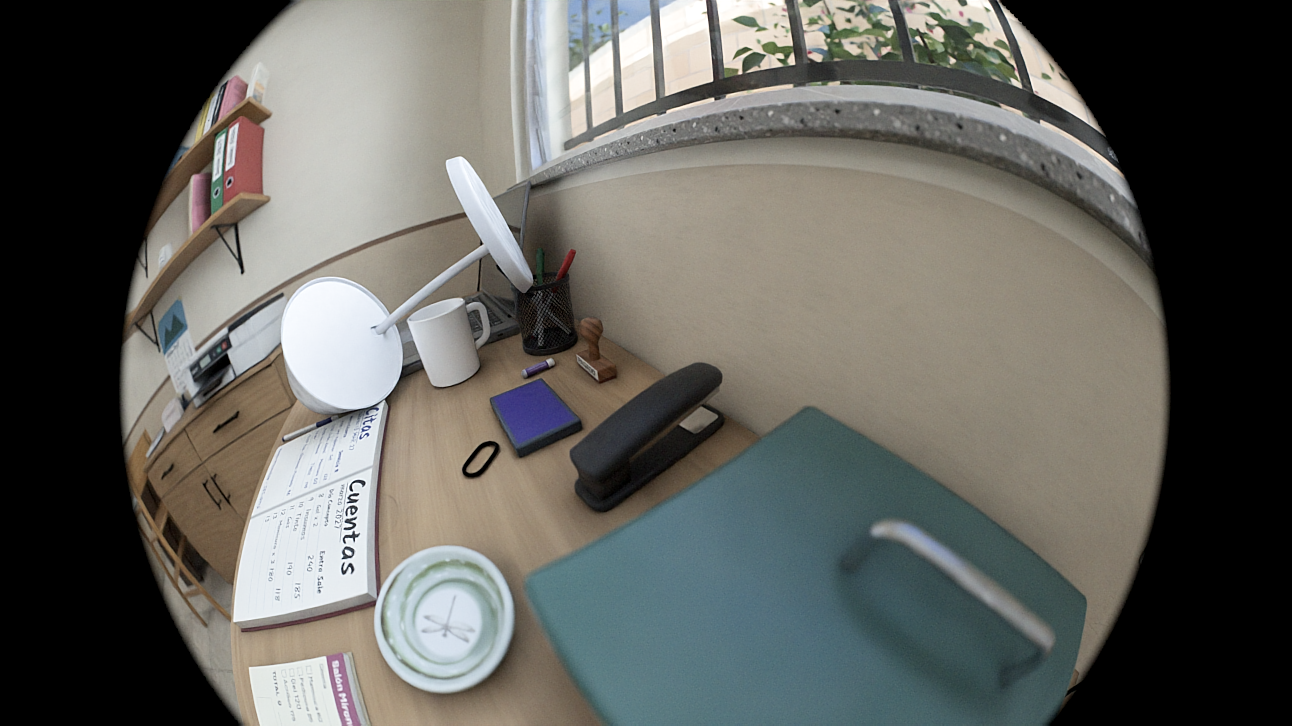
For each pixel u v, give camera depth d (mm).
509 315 528
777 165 177
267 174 353
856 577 89
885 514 109
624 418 226
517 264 292
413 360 415
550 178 427
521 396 328
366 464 235
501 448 279
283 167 395
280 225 496
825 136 137
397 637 114
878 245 147
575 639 81
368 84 449
